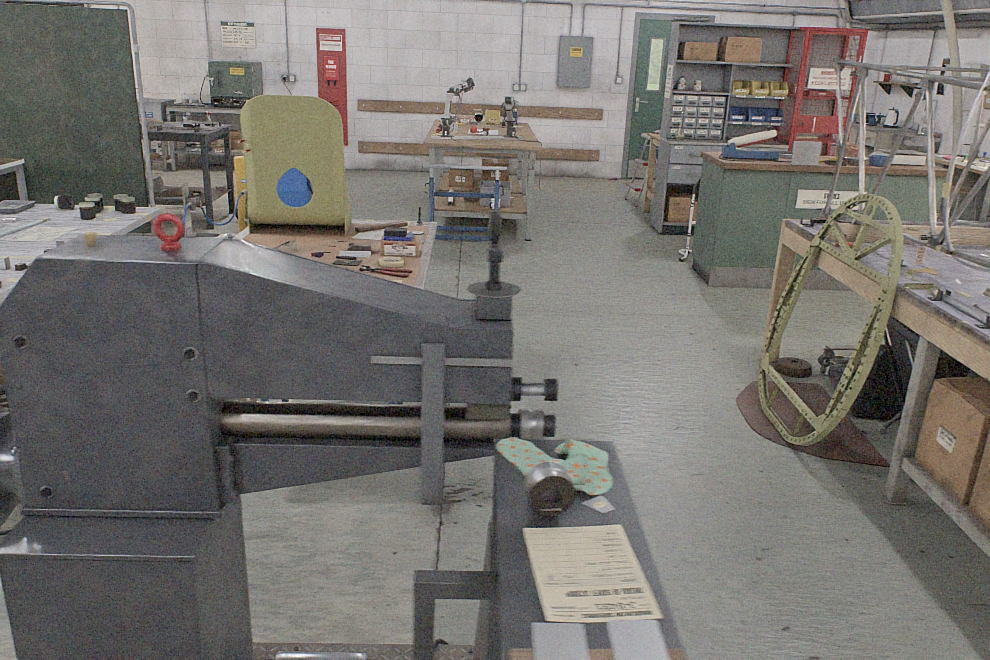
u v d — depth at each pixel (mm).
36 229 4047
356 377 1466
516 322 5310
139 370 1450
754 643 2525
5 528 2939
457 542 2968
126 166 5961
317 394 1475
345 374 1464
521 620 1019
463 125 8630
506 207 7610
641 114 10875
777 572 2873
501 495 1297
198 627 1496
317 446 1561
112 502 1538
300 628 2508
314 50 10481
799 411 4157
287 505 3155
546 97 10762
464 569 2819
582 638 950
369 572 2782
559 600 1055
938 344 3017
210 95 10063
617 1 10387
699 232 6578
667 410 4117
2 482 1550
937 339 3025
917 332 3161
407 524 3065
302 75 10581
